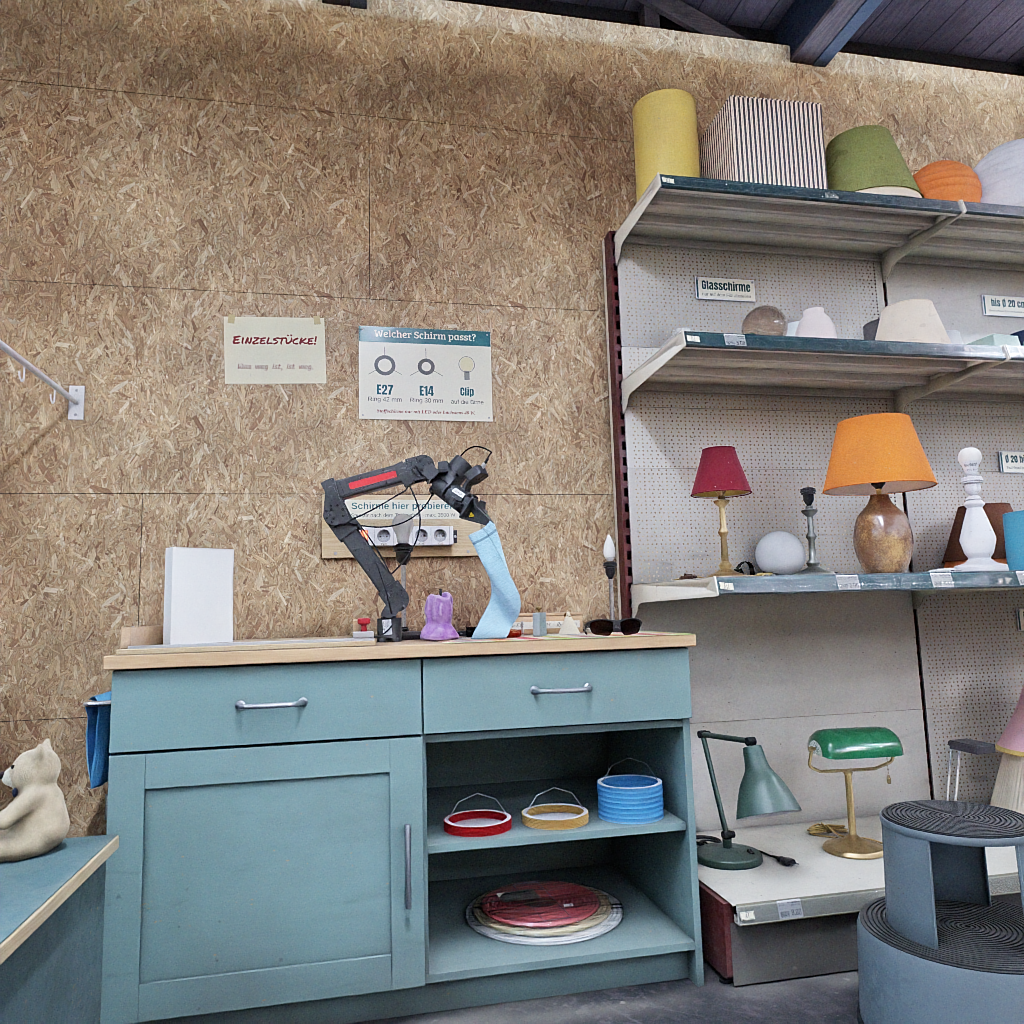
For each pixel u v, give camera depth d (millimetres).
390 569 2382
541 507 2504
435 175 2579
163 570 2251
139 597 2233
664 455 2517
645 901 2064
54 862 1215
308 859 1654
